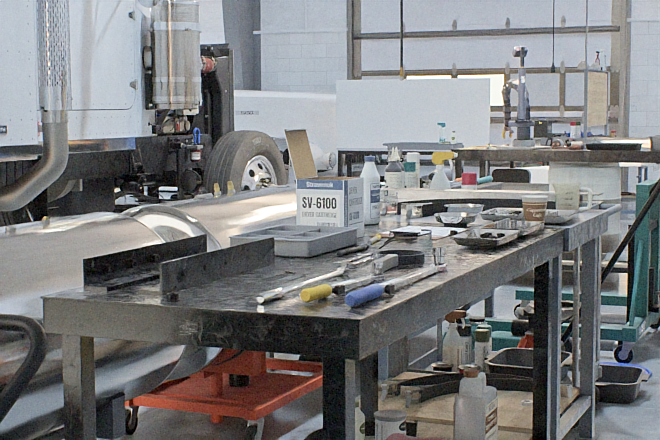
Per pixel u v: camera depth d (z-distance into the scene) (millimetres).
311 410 5147
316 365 5304
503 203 4533
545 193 4599
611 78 15881
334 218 3599
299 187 3637
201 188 4786
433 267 2896
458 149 8606
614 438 4689
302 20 17668
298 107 15738
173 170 10083
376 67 17211
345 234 3433
